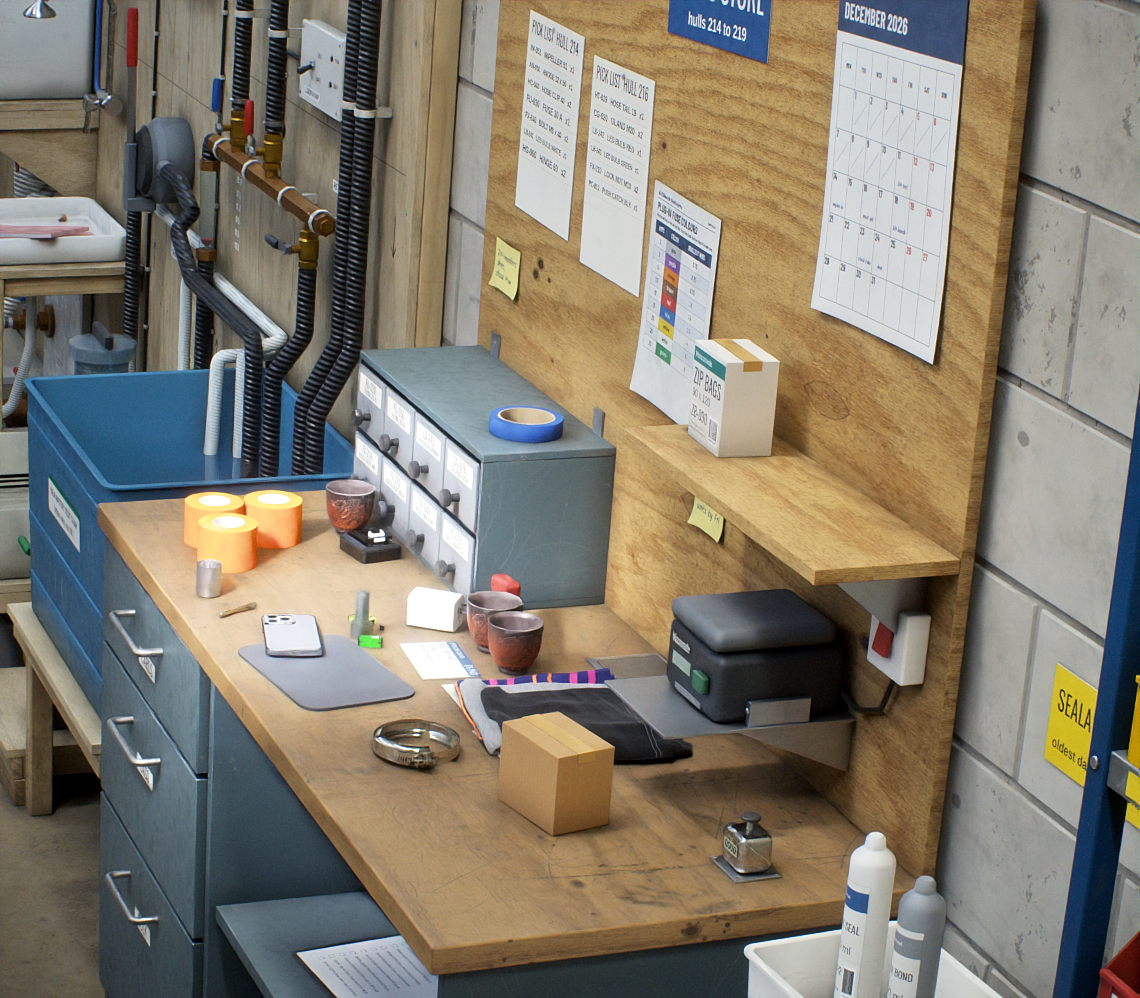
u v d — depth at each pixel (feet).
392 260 15.812
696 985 10.739
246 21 17.574
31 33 21.557
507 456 13.225
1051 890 10.304
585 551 13.539
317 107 16.522
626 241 13.177
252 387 17.163
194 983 13.450
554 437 13.453
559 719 11.423
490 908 10.536
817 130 11.412
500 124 14.545
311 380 16.243
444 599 13.142
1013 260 10.309
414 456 13.999
